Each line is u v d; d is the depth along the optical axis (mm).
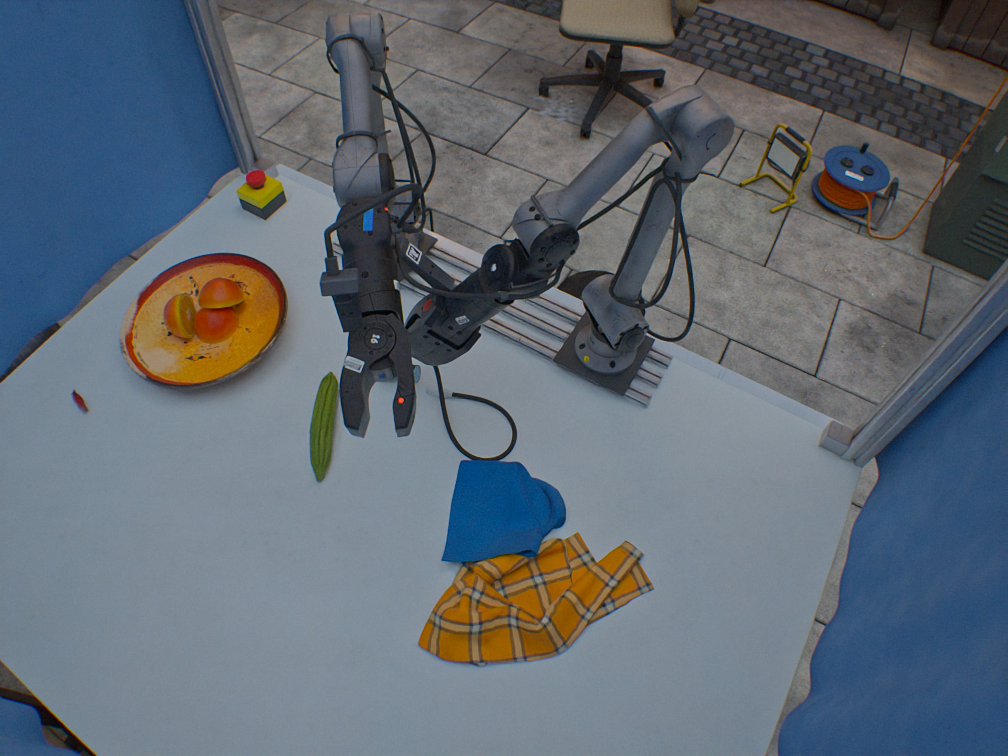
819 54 3299
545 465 1047
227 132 1362
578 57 3177
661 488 1029
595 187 783
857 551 933
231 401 1098
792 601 929
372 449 1055
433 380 1132
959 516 678
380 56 873
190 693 837
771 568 957
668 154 2765
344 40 811
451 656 867
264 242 1307
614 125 2868
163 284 1188
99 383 1110
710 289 2341
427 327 939
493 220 2508
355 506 1000
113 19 1007
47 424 1060
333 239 1315
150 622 888
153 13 1080
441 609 888
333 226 623
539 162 2710
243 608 906
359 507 999
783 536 986
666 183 820
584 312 1228
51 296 1144
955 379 859
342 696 845
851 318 2284
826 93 3086
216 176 1402
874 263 2441
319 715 831
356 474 1030
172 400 1095
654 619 914
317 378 1128
